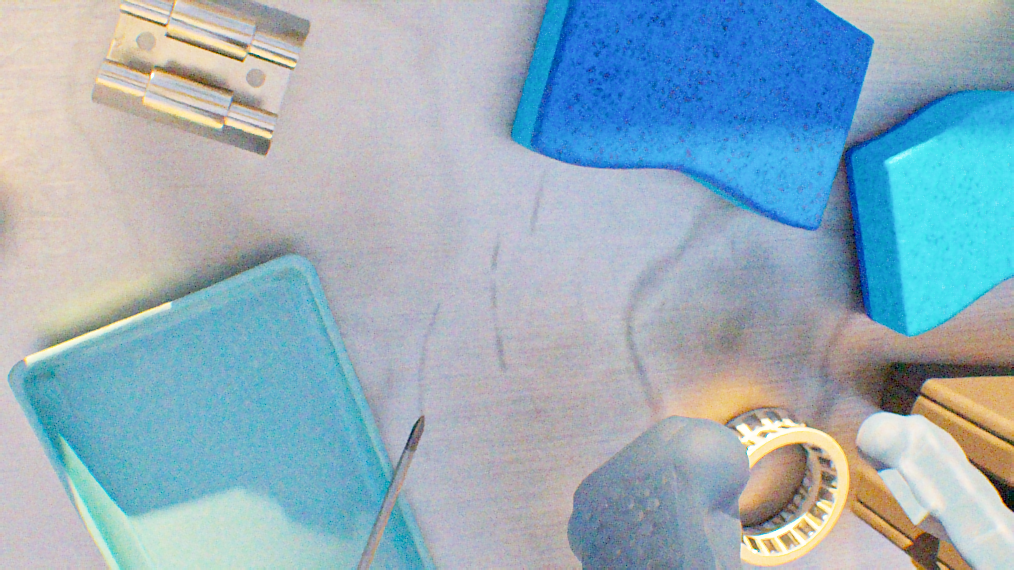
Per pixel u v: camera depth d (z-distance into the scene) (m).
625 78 0.274
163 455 0.284
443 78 0.287
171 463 0.285
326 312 0.272
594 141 0.276
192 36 0.228
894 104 0.334
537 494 0.329
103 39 0.256
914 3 0.328
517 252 0.306
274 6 0.268
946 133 0.312
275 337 0.285
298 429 0.294
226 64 0.266
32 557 0.283
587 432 0.329
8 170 0.257
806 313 0.344
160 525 0.288
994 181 0.322
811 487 0.351
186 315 0.275
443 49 0.285
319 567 0.307
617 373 0.327
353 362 0.299
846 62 0.293
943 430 0.298
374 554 0.311
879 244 0.326
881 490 0.356
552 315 0.315
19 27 0.249
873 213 0.324
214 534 0.294
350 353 0.298
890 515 0.350
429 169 0.292
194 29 0.227
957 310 0.330
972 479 0.268
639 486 0.179
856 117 0.331
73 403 0.272
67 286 0.269
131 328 0.259
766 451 0.326
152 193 0.270
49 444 0.258
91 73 0.258
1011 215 0.328
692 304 0.329
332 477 0.300
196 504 0.290
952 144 0.313
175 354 0.277
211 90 0.233
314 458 0.297
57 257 0.266
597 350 0.322
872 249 0.331
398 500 0.292
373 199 0.289
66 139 0.260
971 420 0.316
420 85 0.285
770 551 0.340
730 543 0.174
